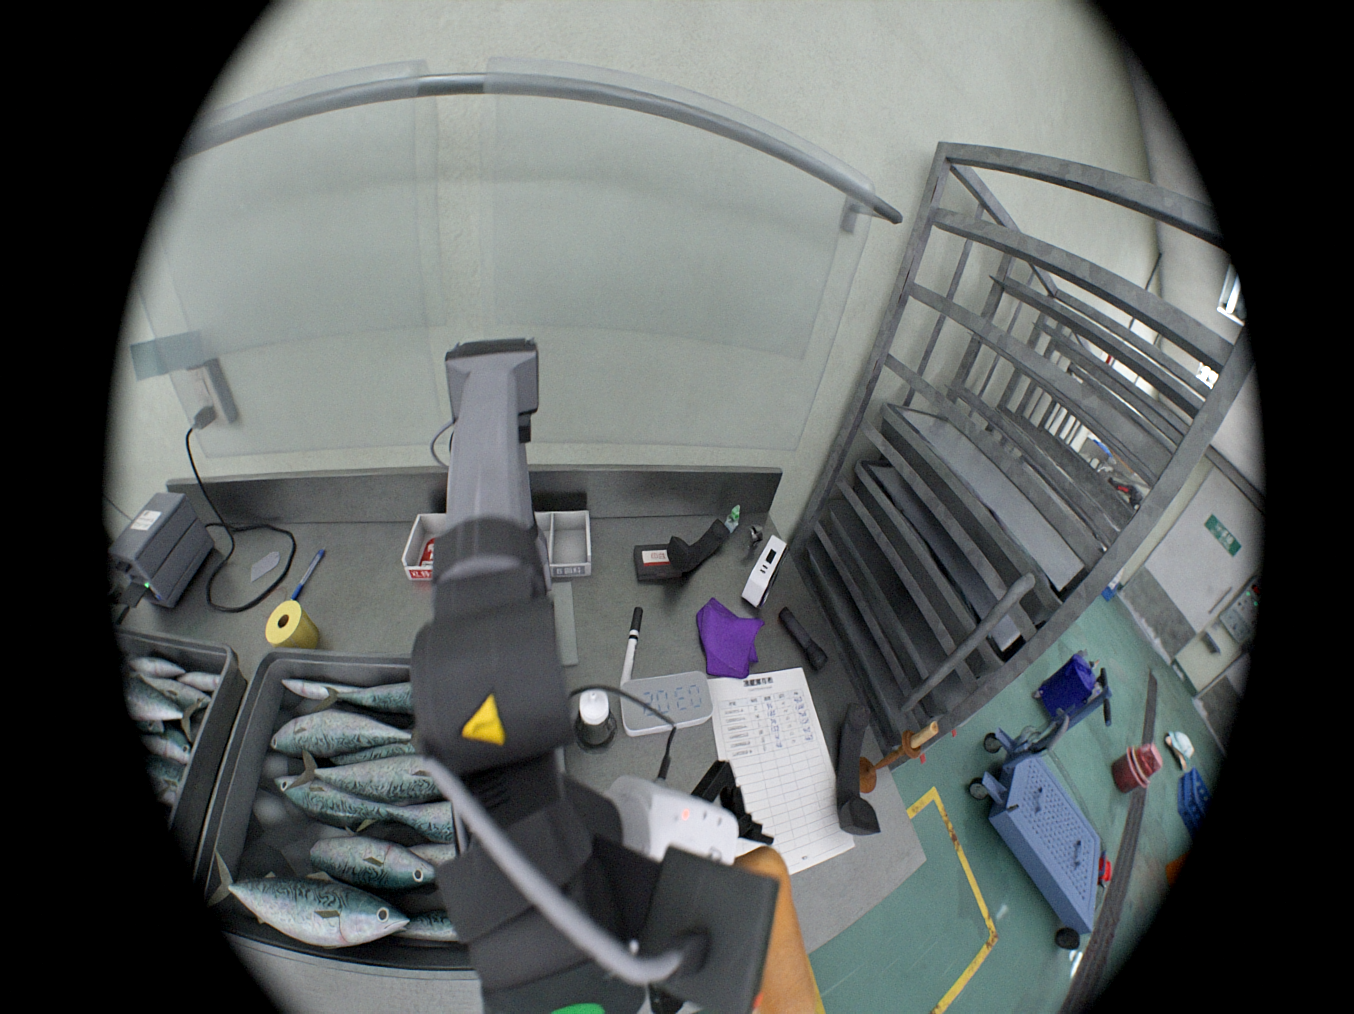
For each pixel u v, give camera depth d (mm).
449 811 310
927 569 612
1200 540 1769
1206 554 1670
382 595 509
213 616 314
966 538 513
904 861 381
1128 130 383
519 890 65
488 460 175
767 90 394
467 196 383
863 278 629
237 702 261
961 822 1062
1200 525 1776
